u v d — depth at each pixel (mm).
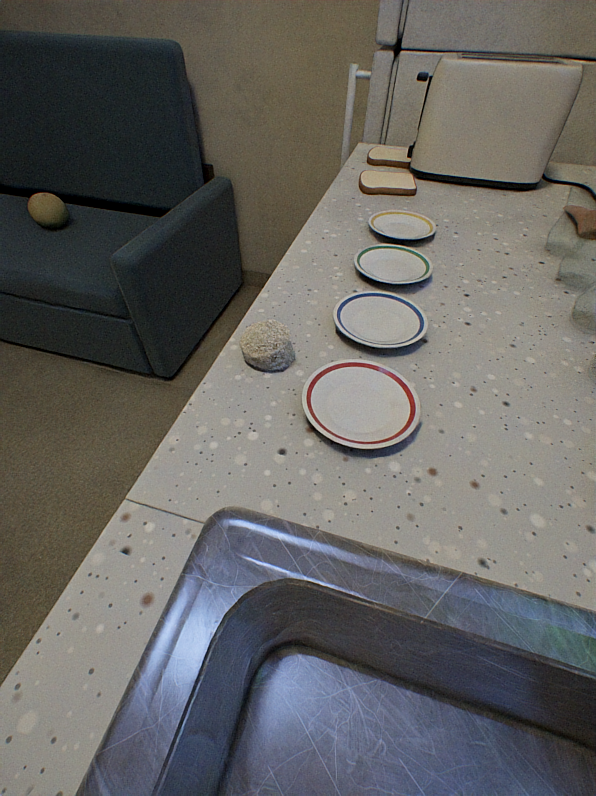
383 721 326
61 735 193
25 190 2029
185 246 1447
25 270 1379
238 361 390
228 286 1920
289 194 1701
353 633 288
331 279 504
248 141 1588
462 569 253
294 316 446
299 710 330
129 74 1354
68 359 1693
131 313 1342
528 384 375
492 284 503
